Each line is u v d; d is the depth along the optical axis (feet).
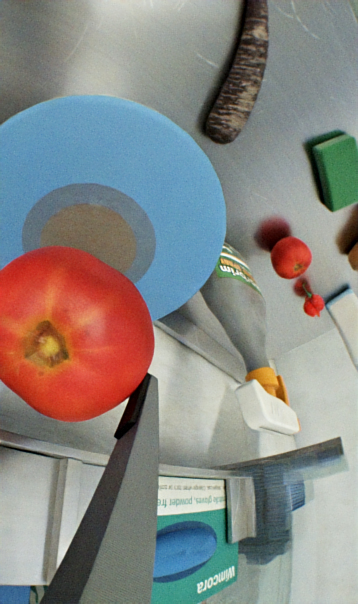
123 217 0.398
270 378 0.669
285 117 0.478
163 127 0.260
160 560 0.439
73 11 0.297
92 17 0.317
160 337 1.319
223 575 0.545
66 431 0.763
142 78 0.503
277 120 0.502
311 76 0.292
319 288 1.114
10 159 0.317
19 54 0.431
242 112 0.464
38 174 0.340
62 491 0.370
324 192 0.643
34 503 0.354
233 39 0.298
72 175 0.341
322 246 0.889
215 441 1.252
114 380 0.236
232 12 0.211
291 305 1.278
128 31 0.355
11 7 0.265
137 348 0.237
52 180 0.349
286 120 0.487
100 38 0.387
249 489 0.729
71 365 0.231
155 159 0.305
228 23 0.251
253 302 0.821
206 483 0.665
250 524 0.661
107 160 0.316
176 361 1.319
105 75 0.507
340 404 2.076
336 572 1.220
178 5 0.240
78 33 0.372
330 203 0.650
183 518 0.554
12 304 0.220
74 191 0.364
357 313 0.955
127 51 0.422
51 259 0.226
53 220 0.413
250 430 1.617
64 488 0.370
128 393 0.261
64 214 0.401
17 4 0.258
